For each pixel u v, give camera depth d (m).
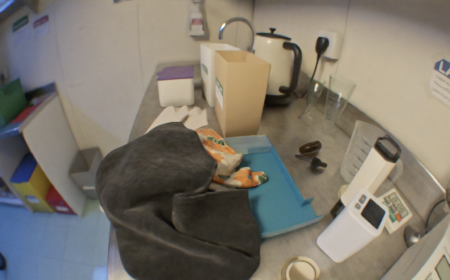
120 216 0.176
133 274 0.140
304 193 0.287
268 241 0.217
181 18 0.865
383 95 0.325
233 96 0.336
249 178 0.276
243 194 0.236
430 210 0.186
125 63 0.921
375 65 0.327
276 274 0.178
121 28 0.782
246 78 0.318
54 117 0.799
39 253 0.584
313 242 0.212
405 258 0.130
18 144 0.759
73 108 0.943
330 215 0.249
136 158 0.234
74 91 0.882
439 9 0.093
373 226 0.136
